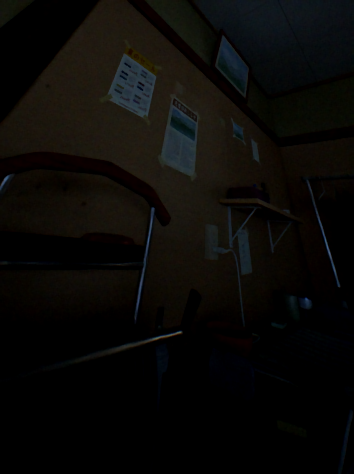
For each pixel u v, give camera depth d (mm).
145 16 943
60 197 431
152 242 558
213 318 621
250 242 939
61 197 433
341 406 380
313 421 337
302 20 1540
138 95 725
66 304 377
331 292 1251
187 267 617
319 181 1603
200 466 269
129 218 532
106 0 782
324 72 1946
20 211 375
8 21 490
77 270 408
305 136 1838
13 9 510
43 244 276
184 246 637
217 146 1031
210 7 1537
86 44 632
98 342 258
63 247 291
